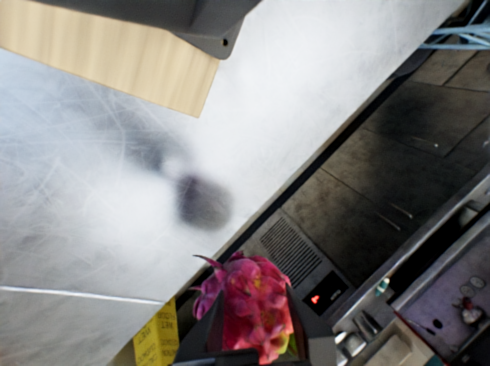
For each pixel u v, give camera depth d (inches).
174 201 11.36
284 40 9.99
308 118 13.01
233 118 10.68
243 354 5.99
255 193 13.94
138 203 10.44
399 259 42.31
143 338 44.36
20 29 5.83
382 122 61.32
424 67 63.26
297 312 7.30
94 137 8.29
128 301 13.22
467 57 57.86
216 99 9.82
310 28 10.31
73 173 8.54
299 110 12.39
